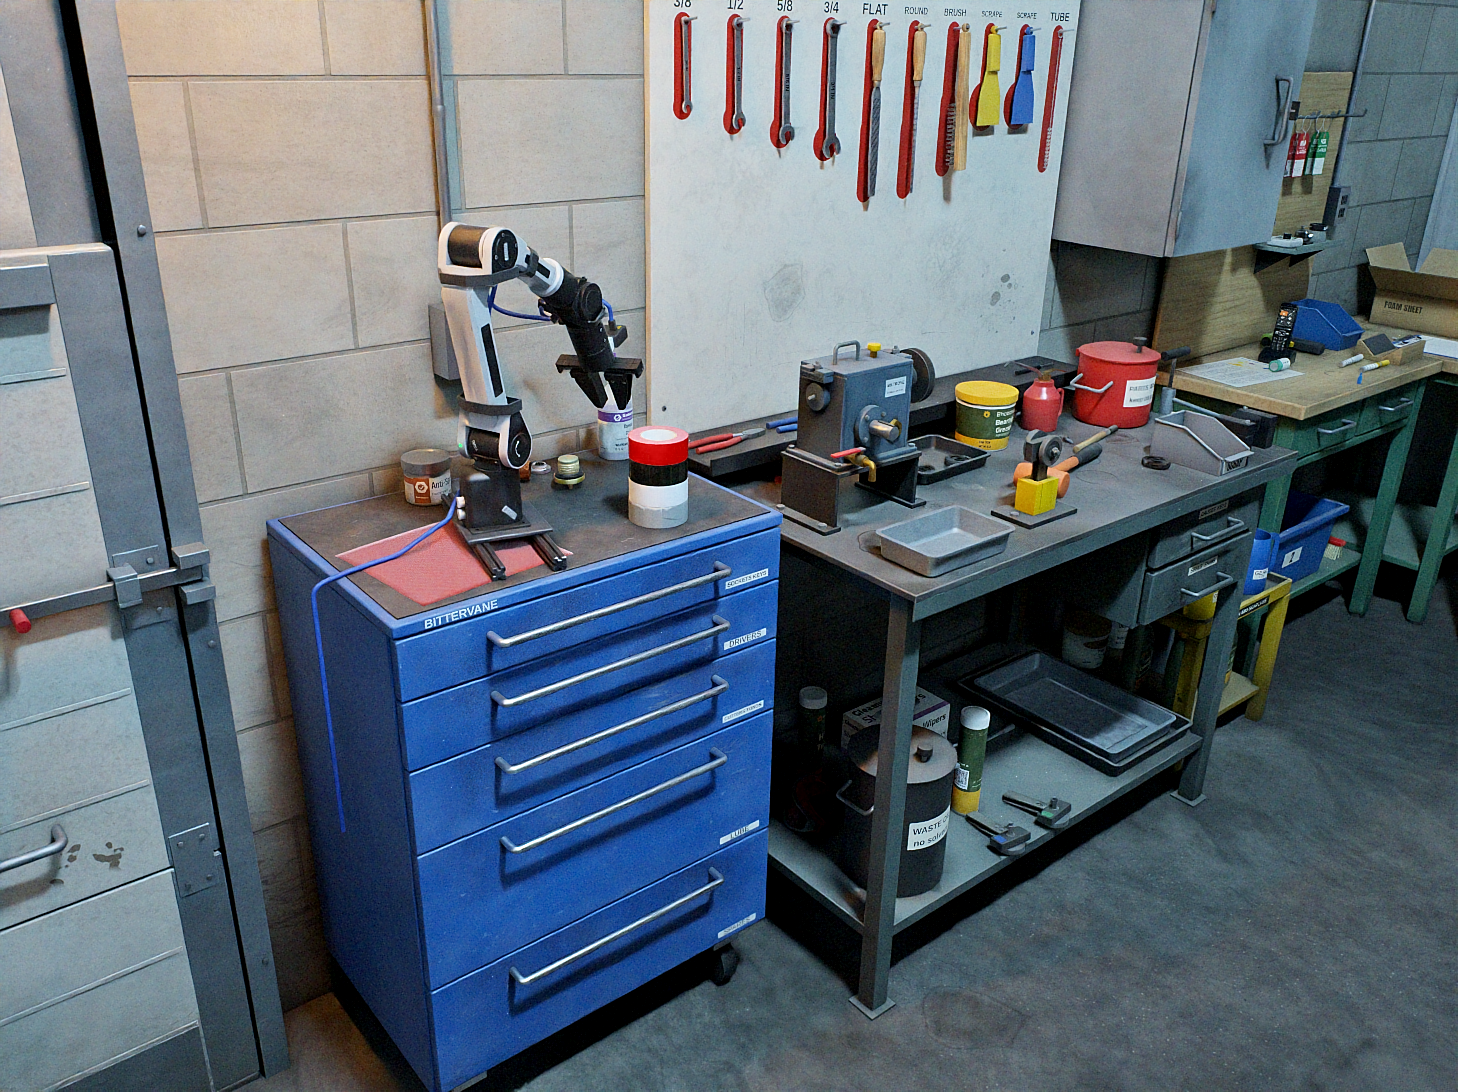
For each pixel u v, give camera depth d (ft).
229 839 6.226
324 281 6.047
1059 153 9.315
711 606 6.288
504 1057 6.382
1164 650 10.837
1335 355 11.748
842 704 9.904
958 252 8.935
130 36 5.173
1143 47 8.648
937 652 10.538
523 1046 6.448
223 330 5.811
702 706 6.489
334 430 6.334
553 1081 6.896
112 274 5.064
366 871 6.225
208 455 5.956
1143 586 7.914
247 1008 6.670
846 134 7.863
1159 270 10.842
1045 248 9.584
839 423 6.703
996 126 8.759
